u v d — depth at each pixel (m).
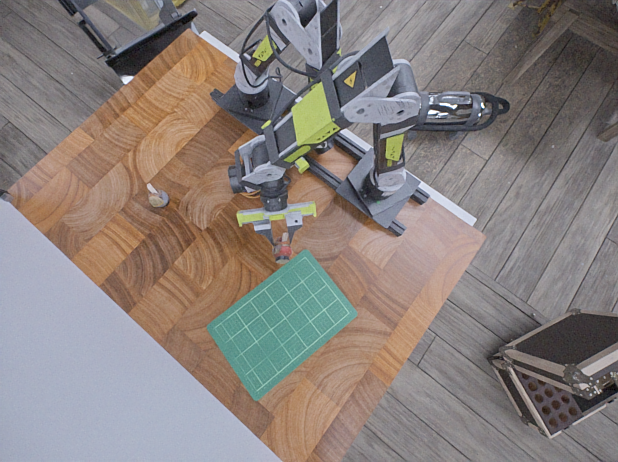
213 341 0.679
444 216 0.755
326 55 0.465
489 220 1.632
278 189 0.542
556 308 1.515
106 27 1.954
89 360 0.479
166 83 0.853
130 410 0.449
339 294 0.704
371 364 0.668
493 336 1.480
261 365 0.665
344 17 1.980
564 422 1.240
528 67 1.726
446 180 1.688
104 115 0.826
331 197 0.767
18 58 1.890
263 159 0.453
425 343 1.471
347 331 0.685
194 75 0.860
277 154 0.426
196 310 0.696
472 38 1.939
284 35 0.461
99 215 0.753
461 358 1.454
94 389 0.435
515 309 1.513
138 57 1.384
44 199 0.764
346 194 0.731
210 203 0.762
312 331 0.683
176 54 0.878
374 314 0.695
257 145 0.477
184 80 0.855
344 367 0.666
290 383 0.658
